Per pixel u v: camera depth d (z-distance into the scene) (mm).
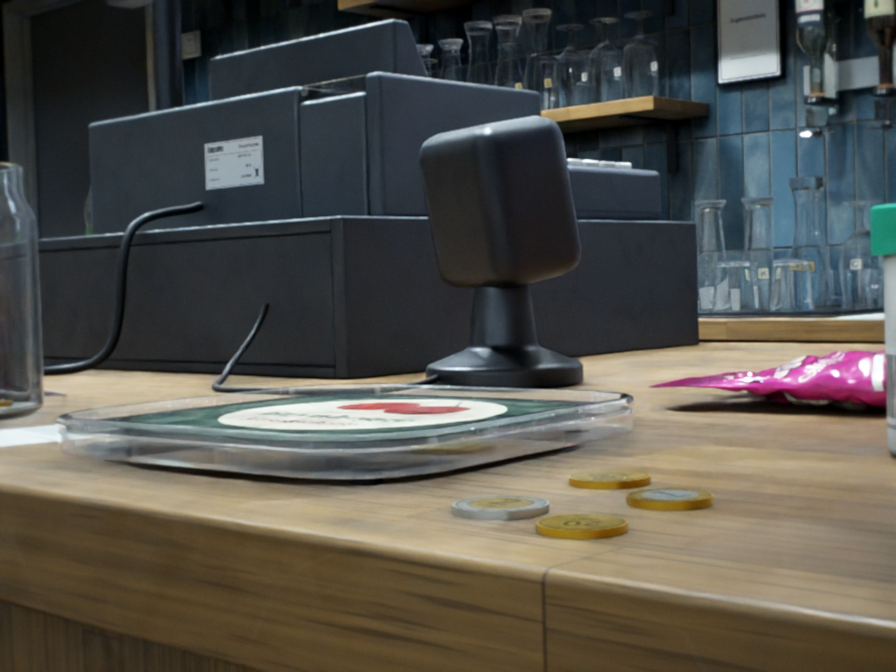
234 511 381
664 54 3170
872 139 2835
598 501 379
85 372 1046
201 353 986
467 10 3577
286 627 353
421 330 931
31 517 437
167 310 1012
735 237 3067
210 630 375
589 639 286
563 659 291
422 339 932
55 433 602
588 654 286
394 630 326
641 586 278
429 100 971
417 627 320
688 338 1167
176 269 1002
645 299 1121
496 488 408
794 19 2944
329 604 341
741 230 3055
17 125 5181
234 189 1047
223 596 370
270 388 781
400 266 916
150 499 407
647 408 637
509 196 756
